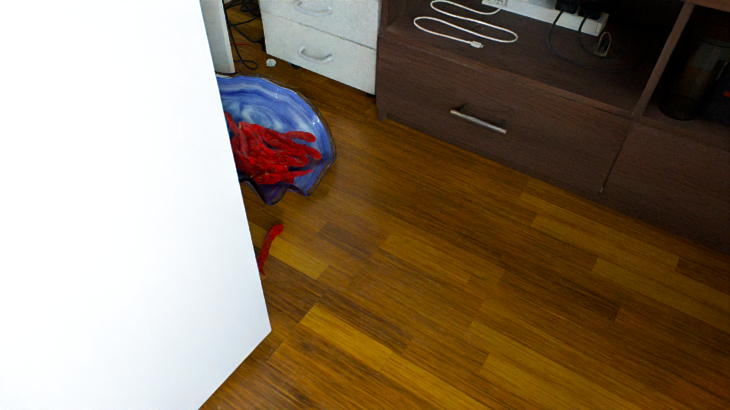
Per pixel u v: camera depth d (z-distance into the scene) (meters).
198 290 0.724
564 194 1.261
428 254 1.129
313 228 1.176
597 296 1.060
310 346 0.976
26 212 0.461
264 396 0.909
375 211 1.215
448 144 1.384
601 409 0.901
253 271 0.824
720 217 1.055
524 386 0.928
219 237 0.712
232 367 0.903
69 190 0.488
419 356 0.965
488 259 1.122
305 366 0.948
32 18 0.398
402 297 1.053
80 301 0.557
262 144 1.220
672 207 1.100
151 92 0.517
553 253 1.136
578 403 0.908
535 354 0.971
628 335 1.000
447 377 0.937
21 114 0.422
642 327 1.012
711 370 0.953
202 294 0.736
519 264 1.114
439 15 1.293
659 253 1.139
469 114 1.247
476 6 1.329
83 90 0.457
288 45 1.498
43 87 0.427
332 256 1.122
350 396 0.911
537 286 1.075
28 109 0.424
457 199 1.245
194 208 0.644
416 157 1.347
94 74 0.459
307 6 1.370
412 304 1.042
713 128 0.994
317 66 1.484
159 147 0.556
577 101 1.076
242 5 1.915
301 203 1.229
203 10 1.419
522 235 1.170
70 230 0.508
